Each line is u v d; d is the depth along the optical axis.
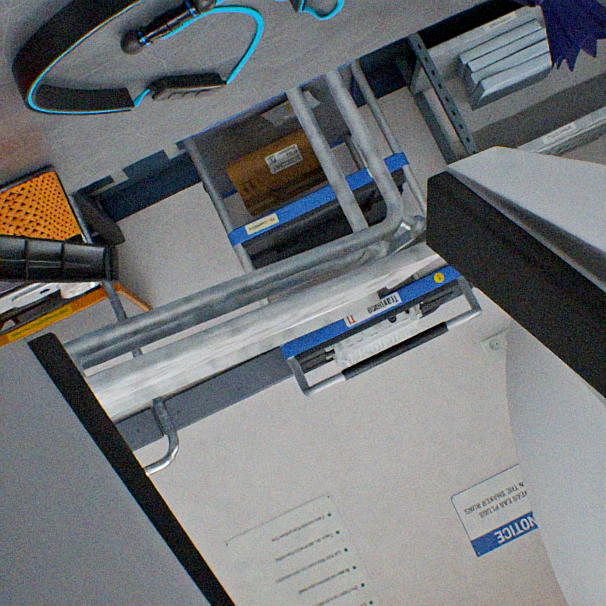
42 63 0.494
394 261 1.462
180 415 3.824
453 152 3.917
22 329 3.013
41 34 0.491
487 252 0.075
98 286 3.045
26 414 0.060
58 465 0.056
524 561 3.760
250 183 3.488
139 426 3.824
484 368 3.834
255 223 2.956
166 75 0.626
